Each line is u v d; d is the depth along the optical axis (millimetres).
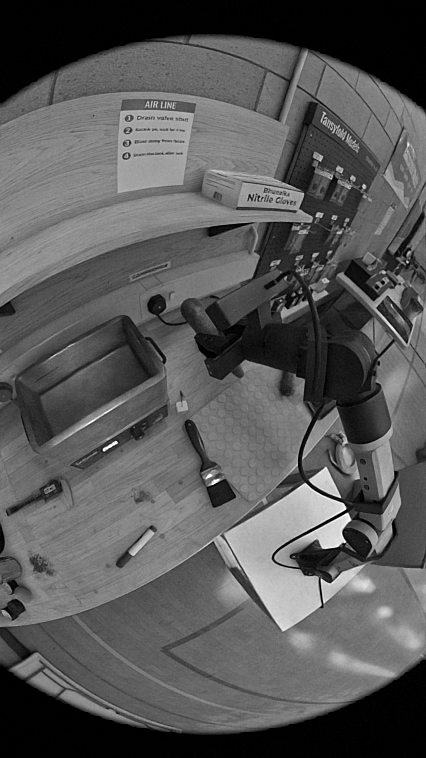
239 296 219
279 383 627
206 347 295
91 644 520
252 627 789
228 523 436
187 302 336
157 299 521
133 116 142
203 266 566
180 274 535
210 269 570
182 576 958
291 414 582
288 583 418
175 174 306
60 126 90
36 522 346
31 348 373
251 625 799
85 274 388
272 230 630
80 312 433
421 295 4048
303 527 505
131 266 455
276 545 476
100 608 733
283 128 257
